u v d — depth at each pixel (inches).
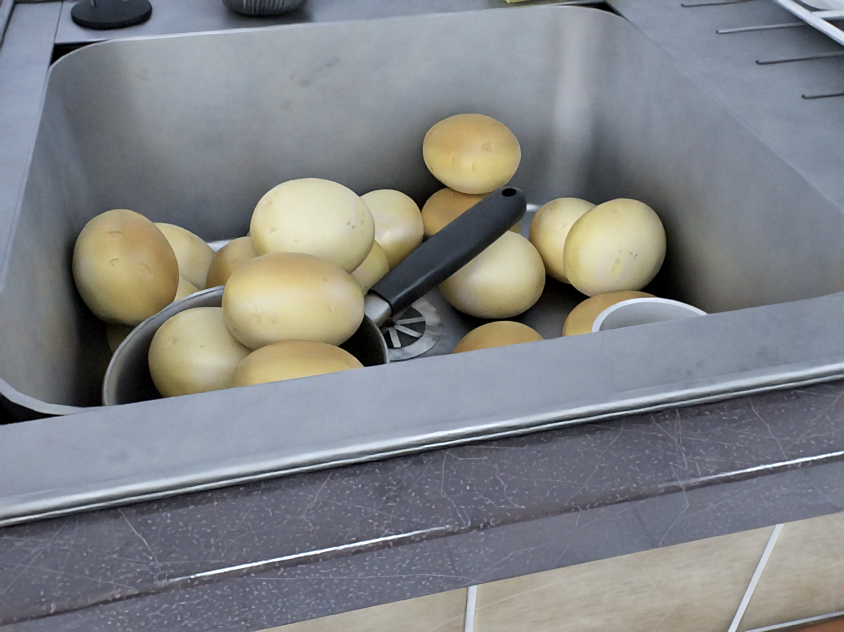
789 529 15.90
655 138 24.14
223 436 12.45
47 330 17.31
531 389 13.24
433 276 21.81
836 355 13.89
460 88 27.04
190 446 12.30
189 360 18.77
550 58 27.09
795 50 23.46
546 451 12.44
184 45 24.36
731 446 12.54
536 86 27.58
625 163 25.99
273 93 25.75
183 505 11.66
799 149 19.19
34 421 12.67
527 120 28.23
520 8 26.02
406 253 25.70
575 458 12.34
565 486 11.95
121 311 19.71
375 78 26.21
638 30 24.65
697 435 12.70
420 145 27.86
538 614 15.76
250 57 24.98
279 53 25.10
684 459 12.34
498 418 12.49
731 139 20.67
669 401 12.94
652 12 25.68
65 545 11.16
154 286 19.81
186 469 11.72
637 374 13.51
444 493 11.84
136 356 19.82
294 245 20.37
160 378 19.07
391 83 26.42
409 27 25.54
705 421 12.93
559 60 27.09
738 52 23.37
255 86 25.50
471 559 11.93
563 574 15.07
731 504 12.58
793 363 13.51
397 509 11.62
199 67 24.81
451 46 26.18
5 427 12.58
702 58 23.07
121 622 10.96
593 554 12.58
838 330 14.37
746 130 20.08
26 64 22.46
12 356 14.97
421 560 11.66
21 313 15.91
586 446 12.52
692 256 22.80
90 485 11.50
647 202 24.89
